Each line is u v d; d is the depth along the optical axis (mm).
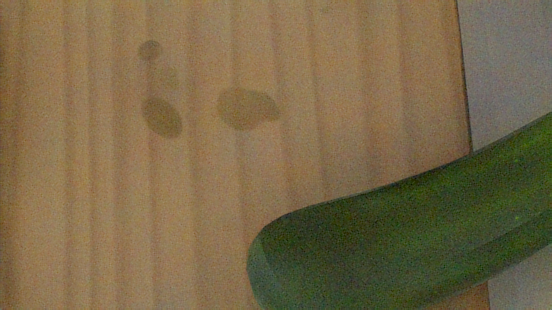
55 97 606
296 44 609
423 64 603
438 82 599
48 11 622
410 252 522
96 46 614
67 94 606
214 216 582
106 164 593
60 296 573
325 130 594
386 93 598
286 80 603
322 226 521
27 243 582
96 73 609
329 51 607
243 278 571
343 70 604
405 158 587
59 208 587
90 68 611
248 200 584
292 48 609
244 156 591
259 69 606
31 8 623
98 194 588
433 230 526
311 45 609
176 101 602
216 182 587
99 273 575
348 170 586
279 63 606
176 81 606
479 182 535
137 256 577
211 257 575
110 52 613
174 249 577
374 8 614
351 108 597
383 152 588
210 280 572
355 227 521
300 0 617
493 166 539
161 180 589
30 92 608
